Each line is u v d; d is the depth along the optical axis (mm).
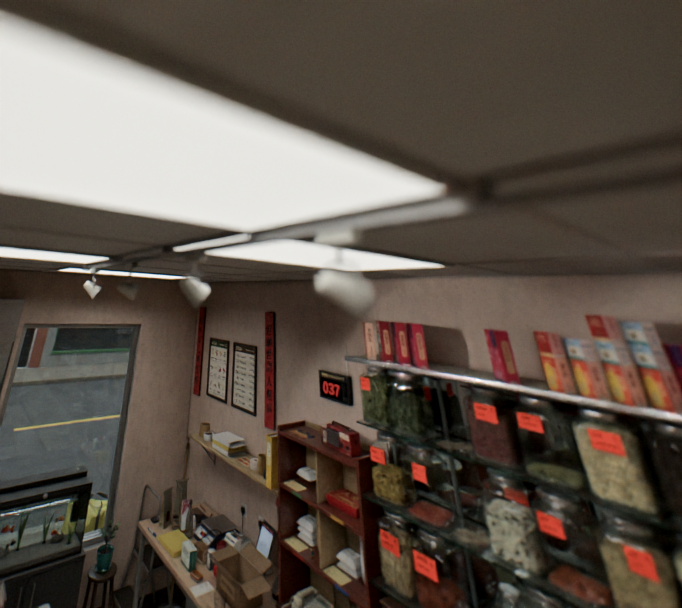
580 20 260
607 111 374
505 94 352
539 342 1681
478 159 507
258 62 321
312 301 3193
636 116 381
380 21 269
